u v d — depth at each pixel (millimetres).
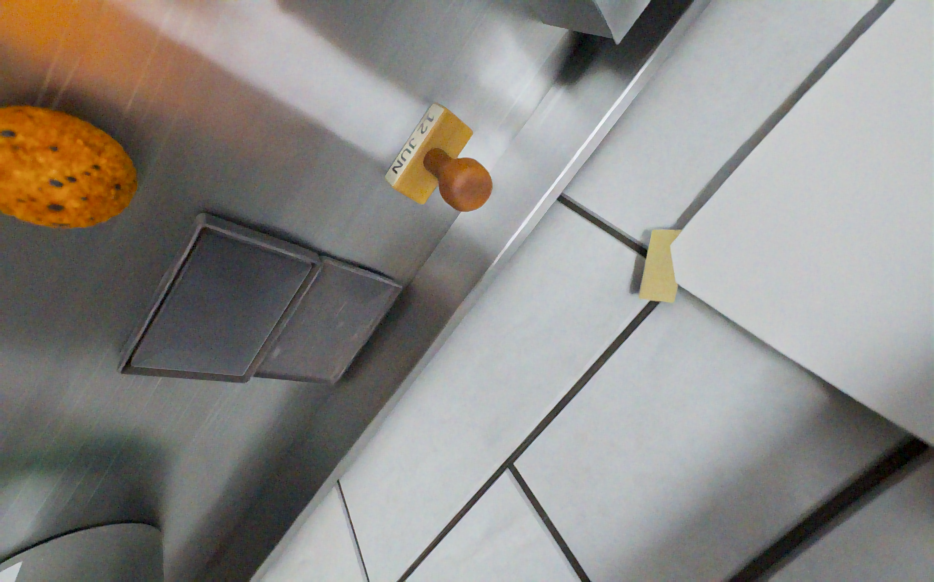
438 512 267
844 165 174
